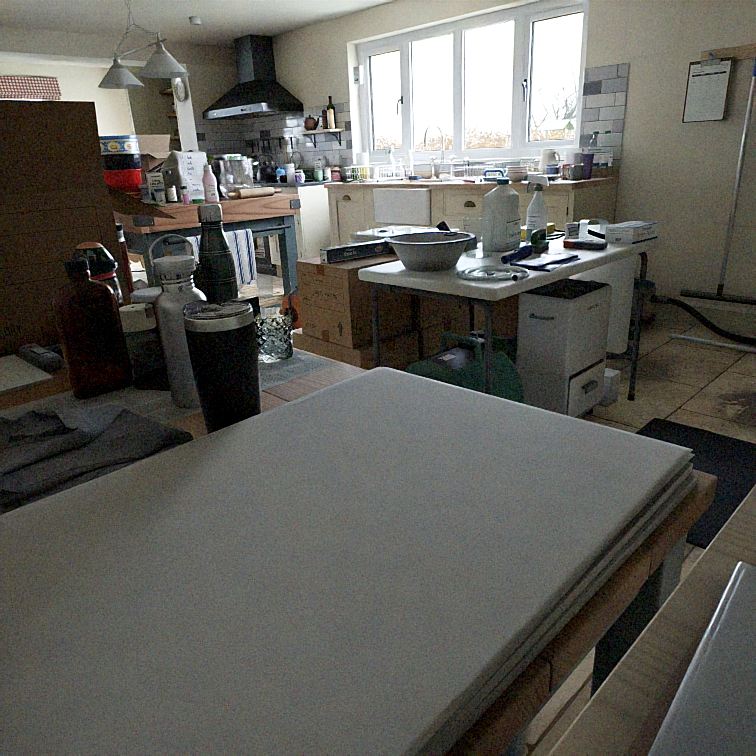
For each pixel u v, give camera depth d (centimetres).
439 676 37.4
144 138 460.5
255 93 571.1
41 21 486.9
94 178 122.0
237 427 73.7
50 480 66.4
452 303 261.8
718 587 31.3
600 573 49.0
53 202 118.3
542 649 43.1
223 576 47.3
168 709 36.0
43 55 525.6
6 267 115.5
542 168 411.2
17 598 46.0
